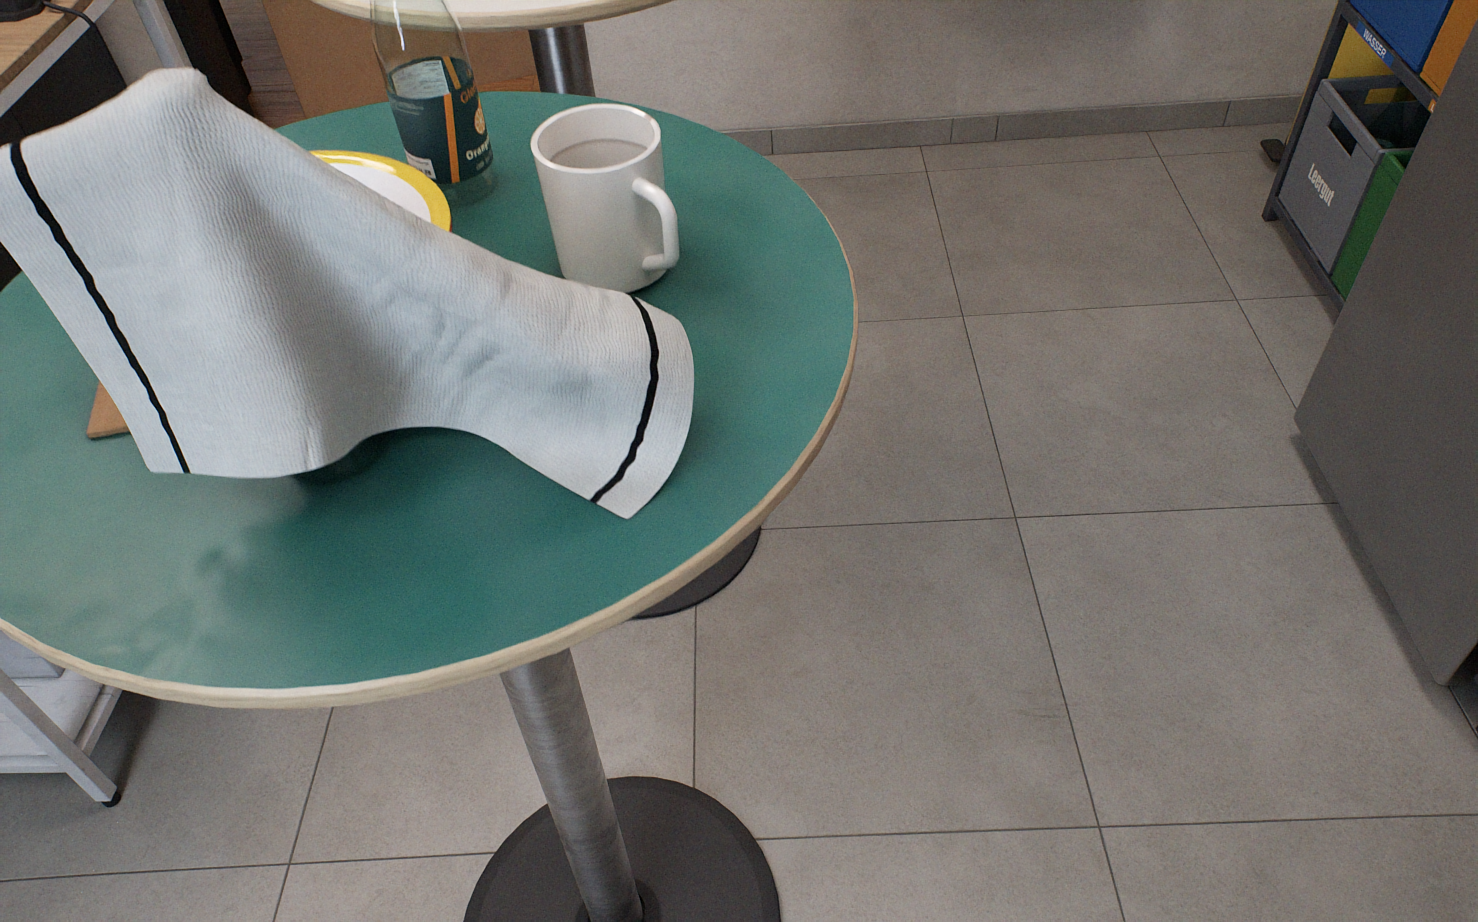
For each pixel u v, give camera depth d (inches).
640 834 62.99
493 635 21.54
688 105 111.50
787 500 81.60
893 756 66.75
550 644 21.56
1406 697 68.14
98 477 25.09
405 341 23.42
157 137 18.76
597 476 24.27
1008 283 98.51
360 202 20.31
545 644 21.51
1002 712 68.52
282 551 23.31
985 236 103.63
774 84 110.11
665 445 23.93
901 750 67.00
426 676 21.05
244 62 135.01
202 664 21.41
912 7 104.94
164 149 18.88
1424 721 66.98
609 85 109.78
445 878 62.88
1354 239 88.23
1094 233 103.05
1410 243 66.85
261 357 20.86
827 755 66.98
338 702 21.15
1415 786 64.16
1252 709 68.00
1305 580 74.53
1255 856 61.71
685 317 28.22
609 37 106.27
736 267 29.62
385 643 21.54
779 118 112.78
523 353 22.27
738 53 107.71
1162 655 70.92
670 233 26.59
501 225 31.47
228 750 69.29
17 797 67.79
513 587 22.34
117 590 22.79
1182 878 61.02
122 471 25.19
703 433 25.21
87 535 23.88
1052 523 78.92
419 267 21.03
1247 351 90.67
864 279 100.00
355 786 67.13
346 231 20.76
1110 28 107.03
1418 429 66.89
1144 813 63.68
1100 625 72.70
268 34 140.11
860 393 89.42
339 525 23.74
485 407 24.81
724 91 110.51
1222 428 84.73
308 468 21.83
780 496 24.17
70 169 18.86
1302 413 80.79
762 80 109.77
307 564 23.03
